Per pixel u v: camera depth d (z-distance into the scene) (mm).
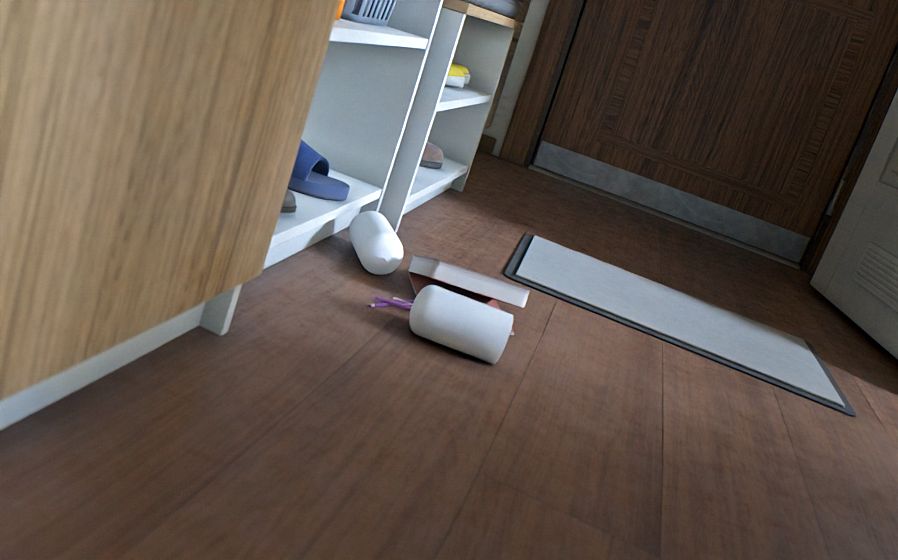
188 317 982
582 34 2584
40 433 737
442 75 1489
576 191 2555
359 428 867
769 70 2293
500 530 738
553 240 1854
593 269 1663
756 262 2242
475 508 765
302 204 1325
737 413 1126
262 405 871
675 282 1772
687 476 910
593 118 2608
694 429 1040
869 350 1636
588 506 806
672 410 1085
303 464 781
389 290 1285
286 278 1233
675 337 1368
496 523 748
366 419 888
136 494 686
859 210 1906
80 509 652
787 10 2239
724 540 791
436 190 1961
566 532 754
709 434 1035
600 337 1304
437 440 876
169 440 773
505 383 1052
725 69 2361
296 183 1382
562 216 2133
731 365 1310
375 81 1531
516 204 2126
